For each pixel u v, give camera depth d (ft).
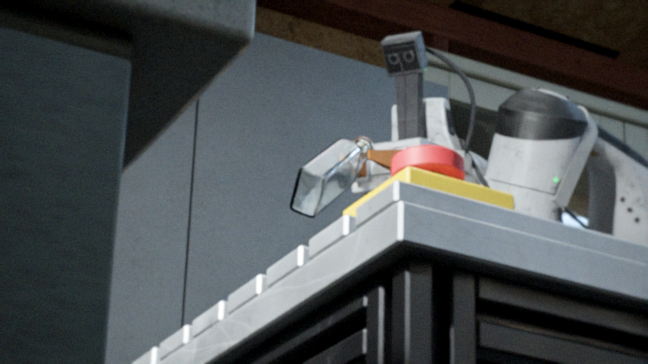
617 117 10.208
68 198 1.905
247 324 2.708
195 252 7.824
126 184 7.784
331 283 2.467
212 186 8.008
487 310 2.410
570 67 11.580
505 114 5.969
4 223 1.855
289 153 8.300
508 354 2.368
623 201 6.352
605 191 6.409
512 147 5.930
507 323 2.419
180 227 7.836
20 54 1.947
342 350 2.452
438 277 2.387
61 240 1.881
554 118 5.888
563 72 11.534
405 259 2.343
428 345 2.300
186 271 7.777
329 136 8.461
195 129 8.107
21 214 1.869
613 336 2.501
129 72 2.012
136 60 2.098
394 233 2.321
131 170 7.825
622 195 6.356
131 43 2.029
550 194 5.921
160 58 2.092
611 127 10.170
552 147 5.904
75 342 1.842
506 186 5.926
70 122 1.945
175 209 7.860
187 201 7.909
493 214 2.422
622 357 2.469
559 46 11.606
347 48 11.060
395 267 2.364
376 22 10.973
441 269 2.393
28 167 1.896
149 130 2.281
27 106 1.925
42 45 1.966
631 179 6.320
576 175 6.000
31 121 1.920
